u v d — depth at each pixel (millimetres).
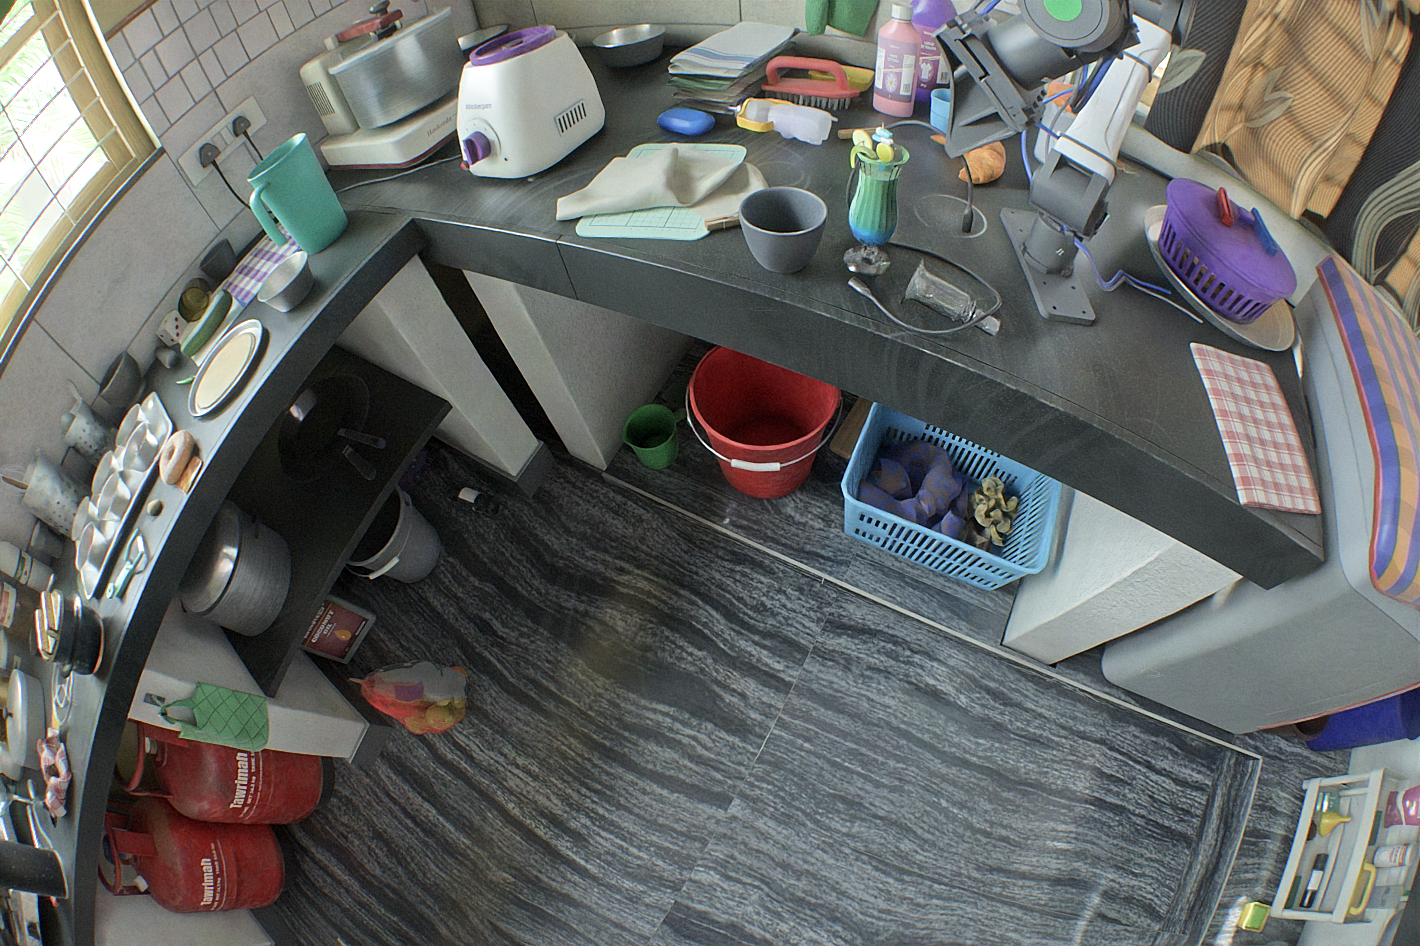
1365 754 653
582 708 1134
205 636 720
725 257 567
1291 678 554
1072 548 910
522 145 635
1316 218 470
